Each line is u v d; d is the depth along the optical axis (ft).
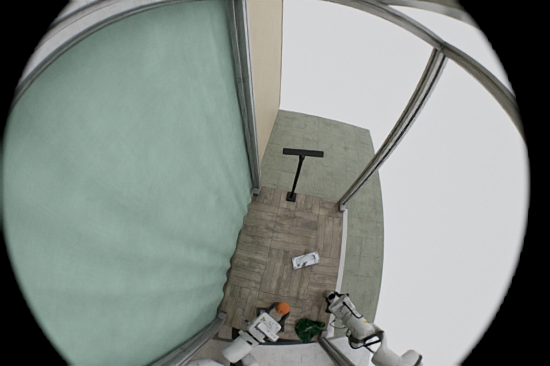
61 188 0.247
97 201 0.426
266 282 2.532
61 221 0.234
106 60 0.279
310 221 3.073
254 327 1.451
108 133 0.417
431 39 0.417
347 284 4.561
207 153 1.300
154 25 0.383
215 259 1.971
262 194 3.398
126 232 0.595
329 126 8.447
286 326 2.095
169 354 0.713
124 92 0.434
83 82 0.227
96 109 0.329
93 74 0.255
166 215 0.893
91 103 0.297
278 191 3.422
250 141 2.229
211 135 1.304
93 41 0.175
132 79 0.445
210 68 0.990
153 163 0.736
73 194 0.305
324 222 3.048
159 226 0.853
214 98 1.198
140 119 0.576
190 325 1.290
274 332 1.447
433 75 0.664
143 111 0.577
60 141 0.210
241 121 1.940
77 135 0.276
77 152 0.291
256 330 1.426
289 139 7.923
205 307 1.624
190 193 1.178
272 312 2.246
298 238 2.917
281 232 2.988
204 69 0.921
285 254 2.777
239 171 2.284
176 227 1.021
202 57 0.849
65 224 0.251
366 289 4.358
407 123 1.244
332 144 7.739
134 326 0.506
